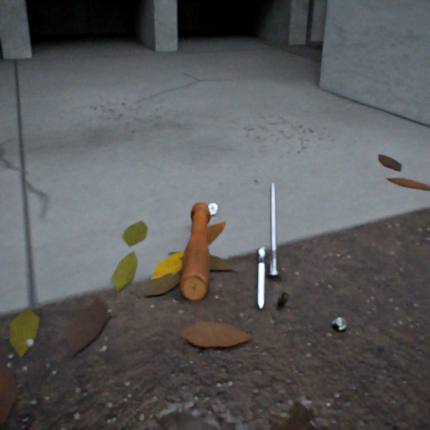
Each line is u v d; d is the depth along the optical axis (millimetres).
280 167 781
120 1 2181
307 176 750
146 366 387
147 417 344
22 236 563
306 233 588
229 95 1211
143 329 426
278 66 1590
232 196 677
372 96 1133
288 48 1940
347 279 503
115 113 1037
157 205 645
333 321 435
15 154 801
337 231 594
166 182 714
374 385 376
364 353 407
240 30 2457
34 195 663
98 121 981
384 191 706
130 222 600
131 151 829
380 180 743
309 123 1009
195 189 695
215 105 1120
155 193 679
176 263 518
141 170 753
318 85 1344
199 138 901
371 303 468
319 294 479
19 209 624
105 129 935
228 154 828
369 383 377
